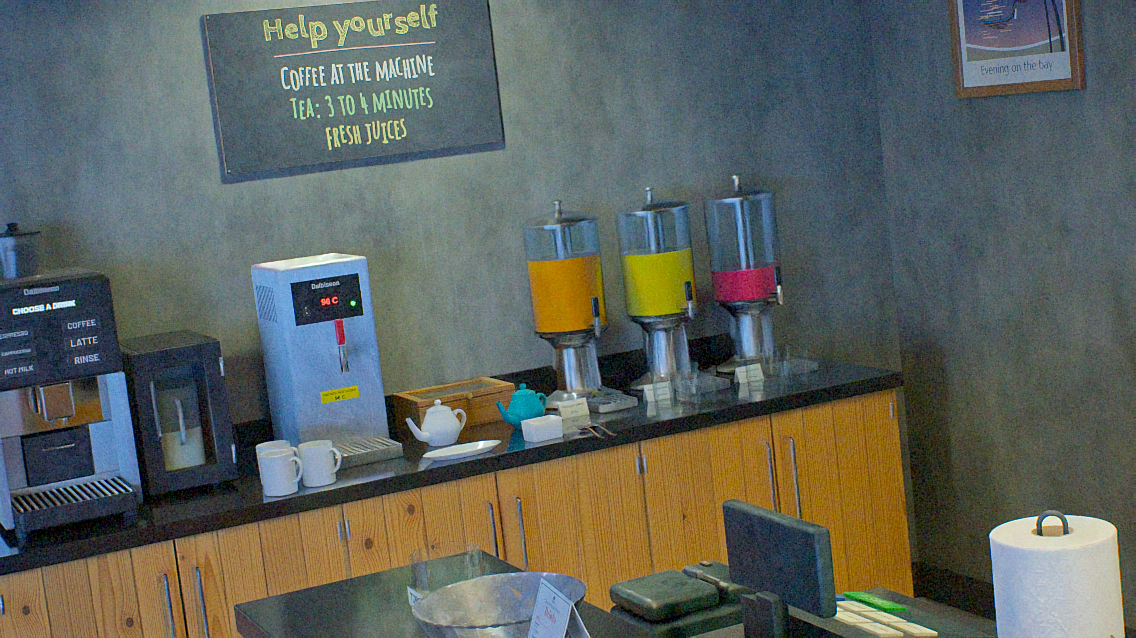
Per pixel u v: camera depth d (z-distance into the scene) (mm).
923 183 5255
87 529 3854
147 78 4425
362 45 4652
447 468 4109
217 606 3920
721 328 5211
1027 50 4722
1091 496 4787
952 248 5176
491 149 4849
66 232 4363
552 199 4941
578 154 4967
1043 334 4863
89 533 3811
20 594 3730
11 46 4277
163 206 4464
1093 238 4620
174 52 4451
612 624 2073
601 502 4328
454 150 4802
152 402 4016
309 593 2366
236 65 4507
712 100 5146
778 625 2108
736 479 4495
